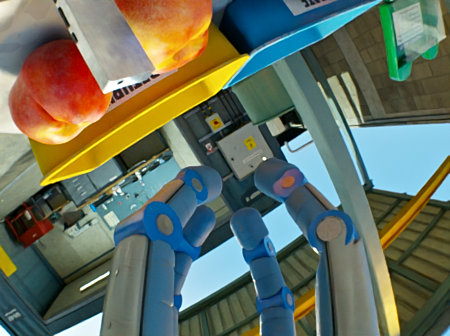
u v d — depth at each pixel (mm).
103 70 95
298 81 863
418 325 1332
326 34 483
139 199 5260
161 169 5333
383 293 1095
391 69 587
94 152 445
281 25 278
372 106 3070
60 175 289
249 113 1643
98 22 98
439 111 2034
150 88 257
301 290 2851
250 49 288
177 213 82
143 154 5256
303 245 3773
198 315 3544
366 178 3671
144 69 112
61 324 2996
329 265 66
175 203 84
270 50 491
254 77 1410
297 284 3005
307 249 3609
